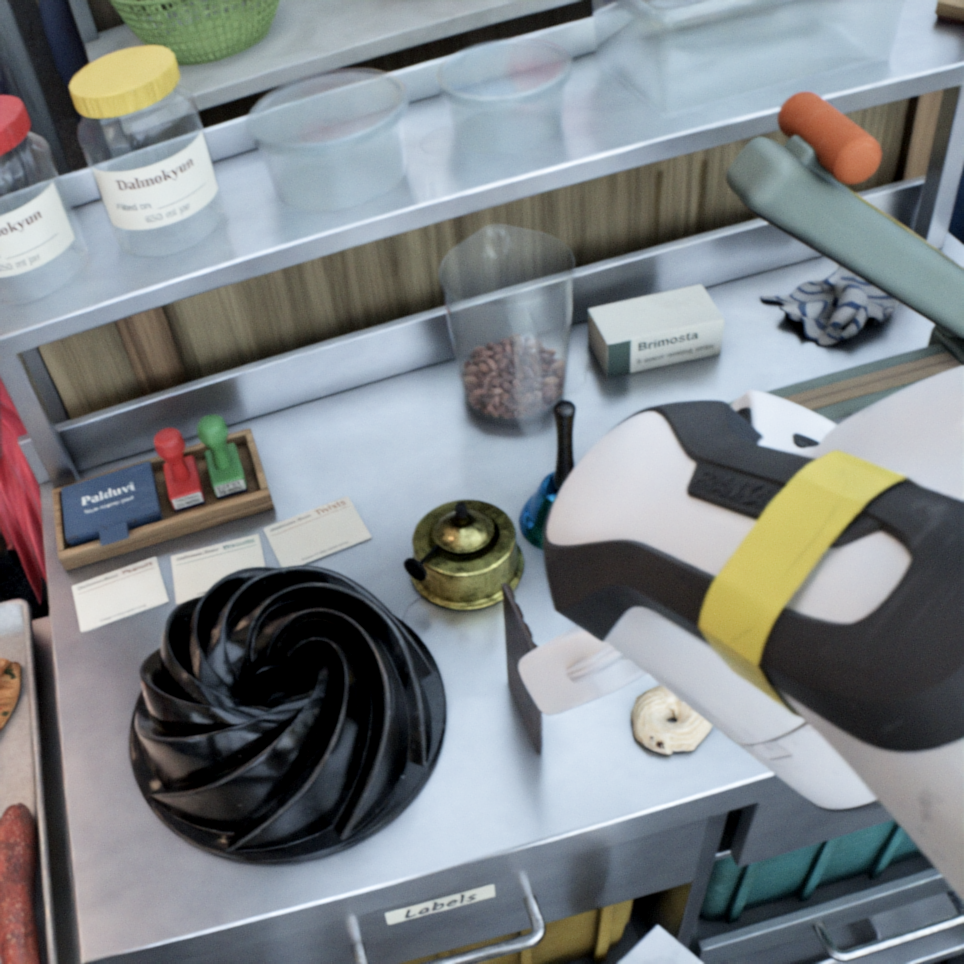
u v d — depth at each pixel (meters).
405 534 0.964
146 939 0.793
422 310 1.131
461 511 0.864
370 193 0.810
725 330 1.014
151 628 0.977
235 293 1.087
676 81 0.805
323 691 0.776
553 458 0.972
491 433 1.012
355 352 1.069
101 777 0.893
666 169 1.033
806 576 0.257
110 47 1.773
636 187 1.046
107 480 1.070
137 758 0.886
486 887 0.805
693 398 0.971
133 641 0.973
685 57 0.825
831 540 0.251
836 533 0.251
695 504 0.325
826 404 0.848
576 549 0.380
